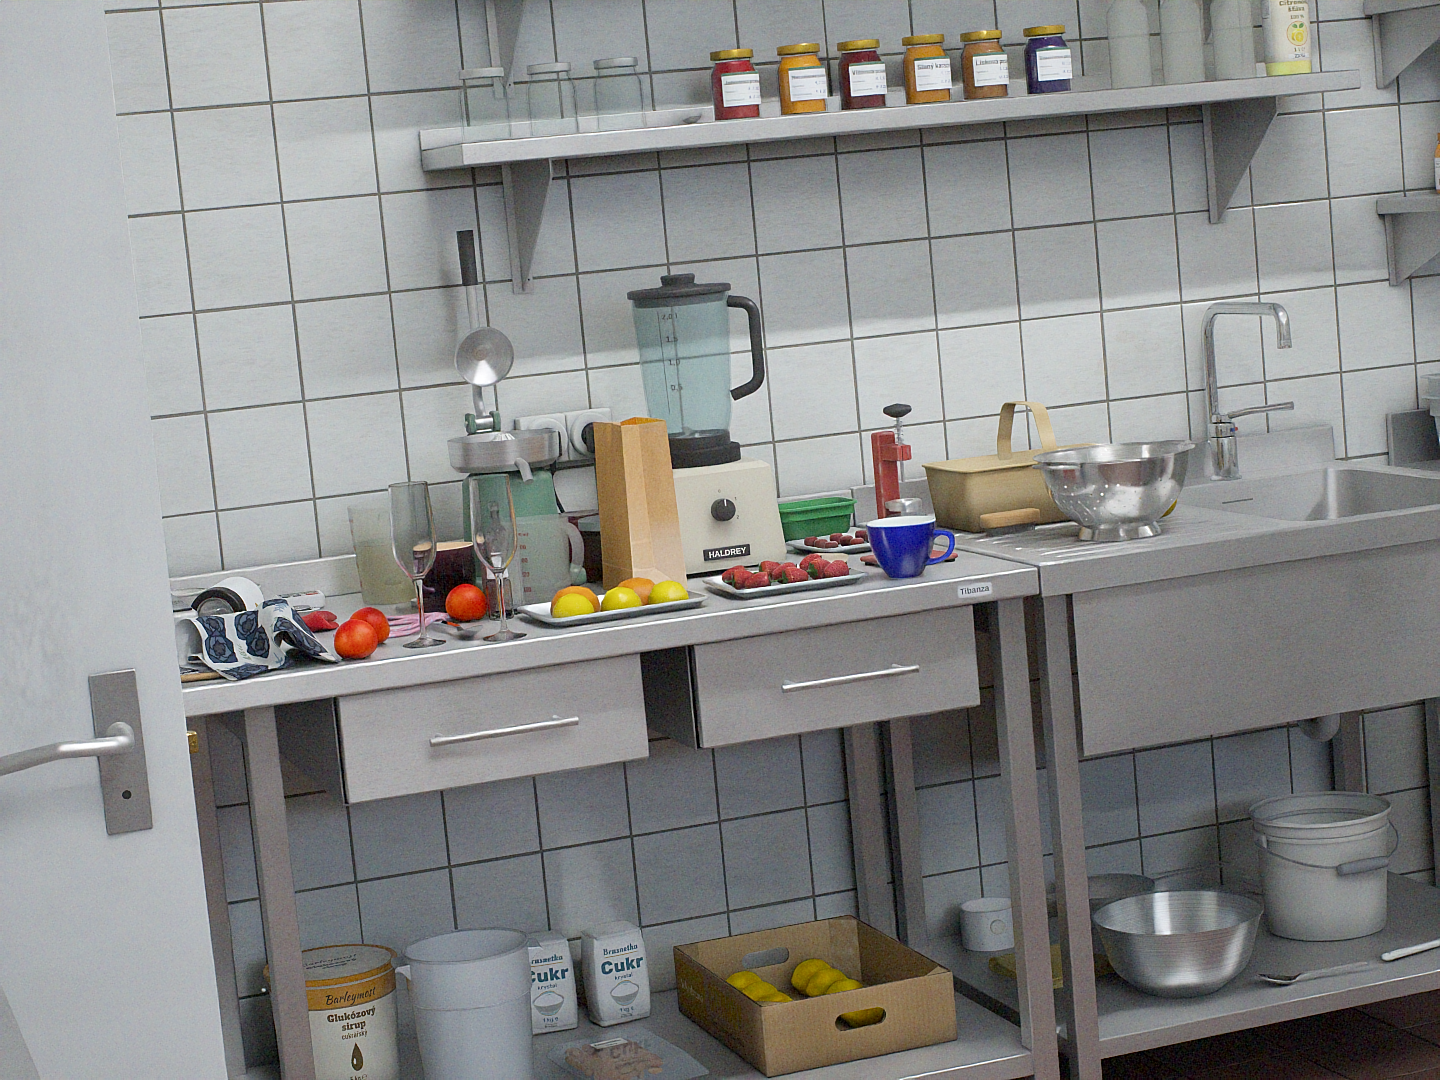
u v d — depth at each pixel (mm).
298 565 4350
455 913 4501
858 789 4638
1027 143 4712
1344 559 4179
